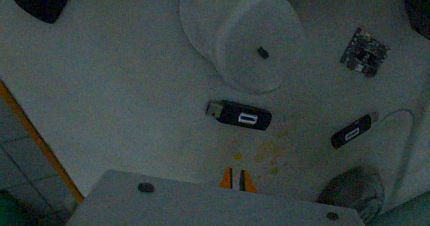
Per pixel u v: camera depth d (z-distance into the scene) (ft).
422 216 2.491
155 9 1.001
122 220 0.461
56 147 1.106
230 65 0.923
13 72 0.948
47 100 1.018
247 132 1.407
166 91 1.150
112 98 1.089
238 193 0.601
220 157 1.423
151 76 1.101
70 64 0.989
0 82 0.949
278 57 1.008
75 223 0.435
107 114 1.111
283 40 0.979
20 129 3.900
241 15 0.871
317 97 1.476
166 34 1.050
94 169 1.205
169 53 1.085
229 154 1.435
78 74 1.012
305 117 1.513
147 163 1.282
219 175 1.481
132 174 0.567
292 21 0.946
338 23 1.309
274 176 1.655
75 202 1.575
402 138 1.989
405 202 2.562
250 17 0.890
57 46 0.954
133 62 1.055
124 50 1.026
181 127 1.255
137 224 0.461
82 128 1.105
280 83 1.046
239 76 0.961
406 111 1.847
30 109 1.014
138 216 0.476
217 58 0.913
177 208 0.515
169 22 1.035
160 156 1.288
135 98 1.119
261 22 0.922
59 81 1.003
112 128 1.145
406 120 1.898
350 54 1.412
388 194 2.334
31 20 0.902
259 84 1.021
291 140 1.559
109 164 1.218
